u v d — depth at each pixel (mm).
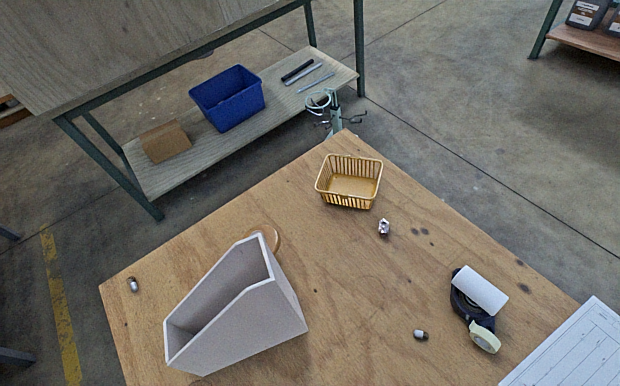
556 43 2476
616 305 1374
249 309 529
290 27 3271
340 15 3262
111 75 1347
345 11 3296
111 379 1507
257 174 2138
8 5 1051
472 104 2222
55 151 2629
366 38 2930
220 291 625
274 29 3298
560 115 2044
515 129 2032
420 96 2352
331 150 1062
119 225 2058
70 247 2012
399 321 719
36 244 2069
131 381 730
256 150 2276
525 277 734
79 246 2006
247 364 714
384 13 3151
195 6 1377
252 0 1503
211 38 1495
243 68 2172
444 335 689
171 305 824
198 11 1395
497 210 1720
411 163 1997
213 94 2213
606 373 609
